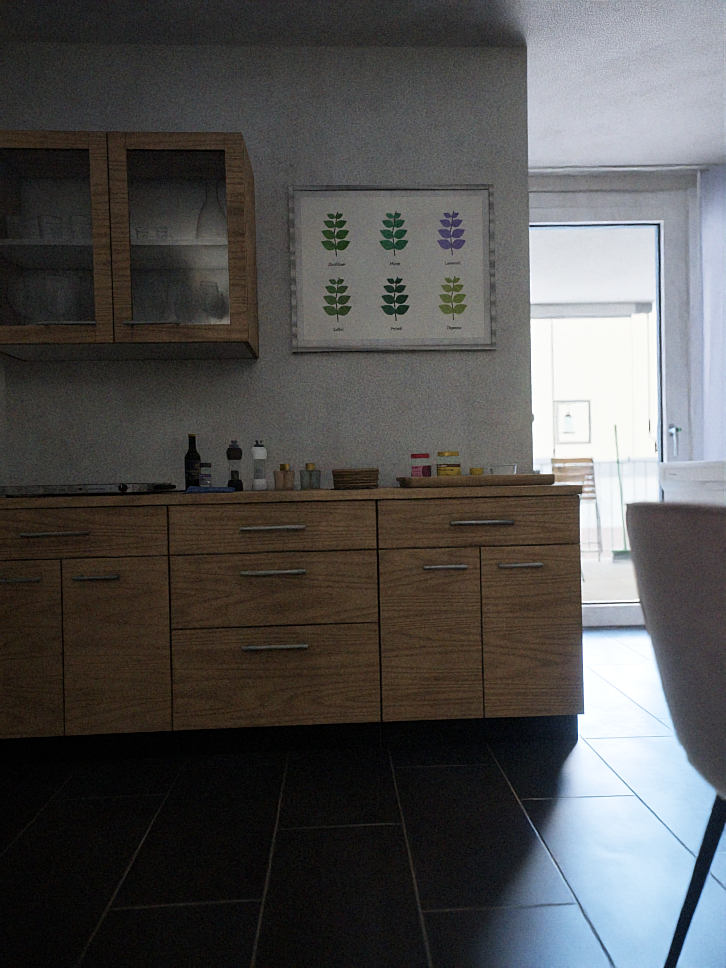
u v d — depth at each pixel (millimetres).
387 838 1517
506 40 2377
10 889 1373
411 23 2276
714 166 3379
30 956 1180
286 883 1360
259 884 1360
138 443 2365
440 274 2392
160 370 2367
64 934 1233
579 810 1625
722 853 1441
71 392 2354
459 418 2414
